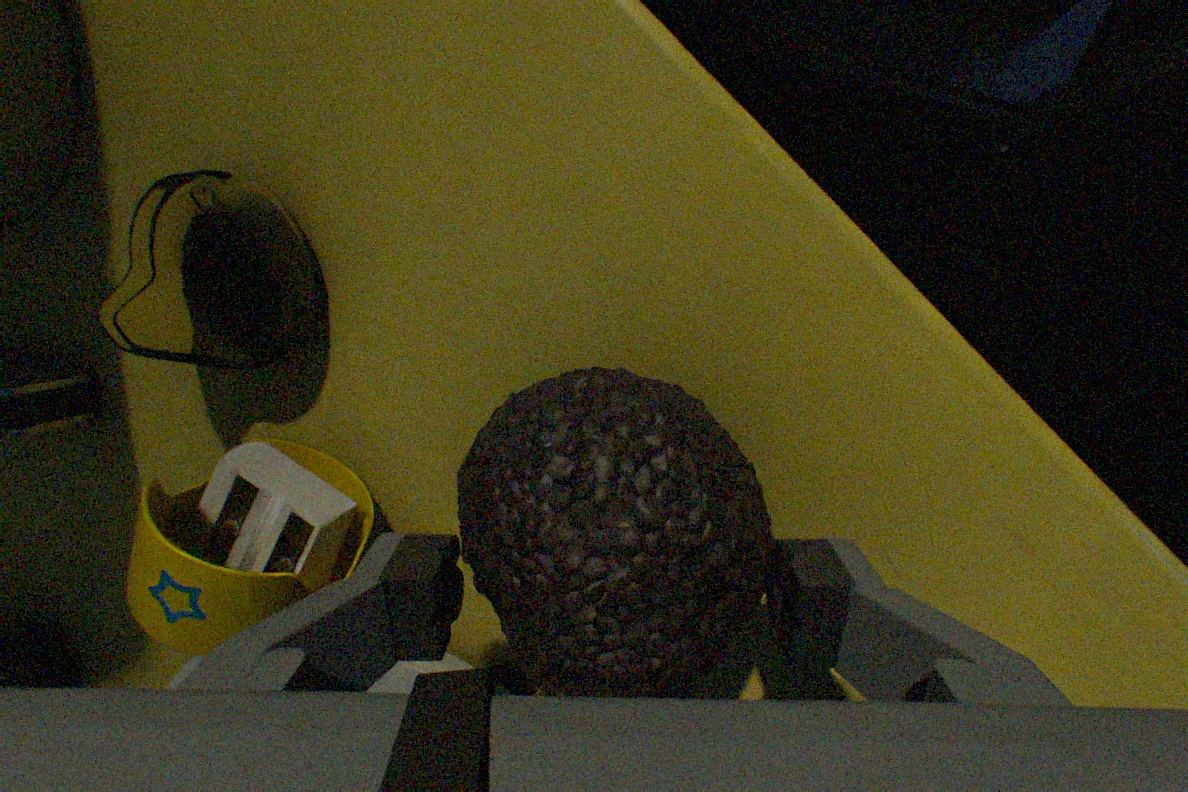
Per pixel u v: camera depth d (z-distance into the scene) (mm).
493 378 139
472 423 144
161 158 149
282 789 50
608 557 80
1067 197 810
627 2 109
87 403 177
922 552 121
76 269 169
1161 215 786
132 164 152
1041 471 110
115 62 145
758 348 119
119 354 174
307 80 131
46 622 227
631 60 111
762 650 138
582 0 110
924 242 875
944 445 114
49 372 173
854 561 98
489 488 89
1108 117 774
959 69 632
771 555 99
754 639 138
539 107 118
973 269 866
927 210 862
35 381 165
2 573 226
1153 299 814
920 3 617
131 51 143
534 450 87
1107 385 858
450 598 107
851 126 861
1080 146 790
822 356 116
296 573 139
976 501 115
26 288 177
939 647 79
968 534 117
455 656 168
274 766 52
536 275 128
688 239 117
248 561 142
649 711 59
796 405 120
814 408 119
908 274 893
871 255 109
